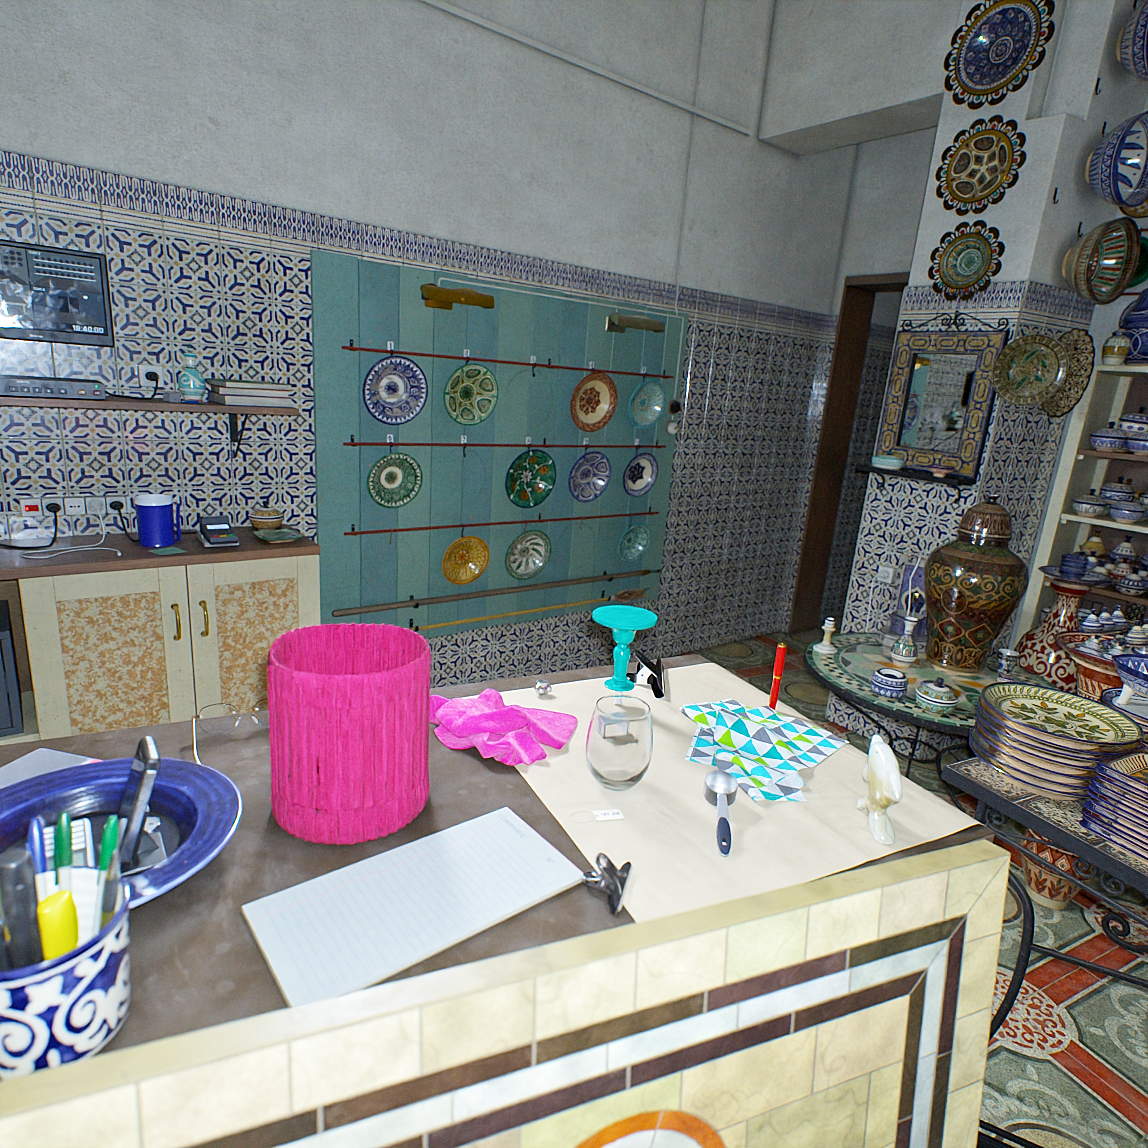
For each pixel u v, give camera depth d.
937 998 0.710
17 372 2.034
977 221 2.629
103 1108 0.427
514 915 0.709
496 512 3.088
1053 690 1.657
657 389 3.375
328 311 2.470
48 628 1.945
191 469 2.358
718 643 4.294
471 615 3.146
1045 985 1.939
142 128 2.070
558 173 2.889
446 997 0.504
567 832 0.843
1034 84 2.520
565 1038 0.547
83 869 0.580
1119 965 2.033
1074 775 1.485
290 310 2.416
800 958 0.630
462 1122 0.523
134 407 2.024
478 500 3.019
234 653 2.265
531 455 3.030
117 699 2.098
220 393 2.176
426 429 2.797
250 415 2.424
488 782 0.934
